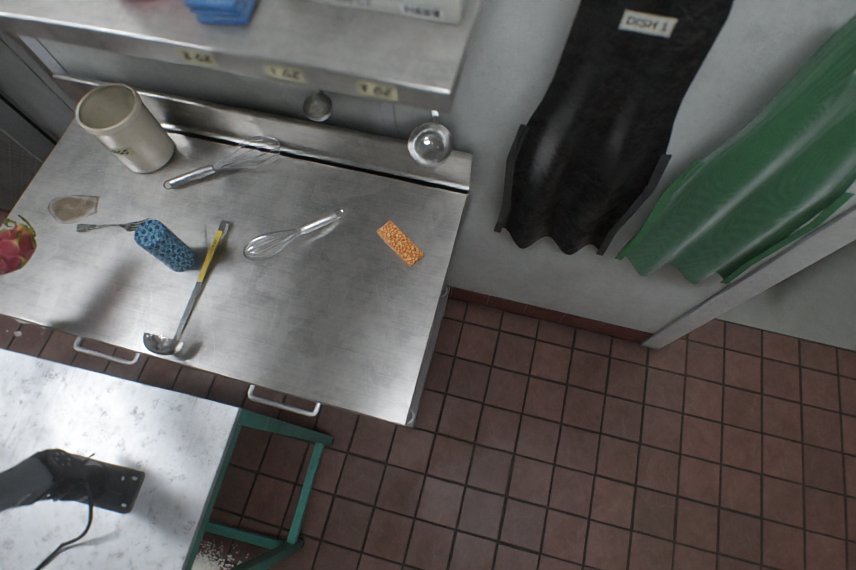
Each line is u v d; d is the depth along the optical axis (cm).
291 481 169.0
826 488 166.0
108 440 89.0
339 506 165.6
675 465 169.5
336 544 161.3
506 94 86.5
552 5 68.3
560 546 160.2
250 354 96.6
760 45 65.6
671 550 159.3
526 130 85.2
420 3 54.7
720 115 78.3
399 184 111.7
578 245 113.0
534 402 178.5
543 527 162.7
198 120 114.0
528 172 98.1
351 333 98.1
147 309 100.4
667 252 105.2
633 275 137.8
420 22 56.6
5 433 89.6
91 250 105.9
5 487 64.0
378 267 103.6
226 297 101.3
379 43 55.4
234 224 108.1
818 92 64.4
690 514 163.4
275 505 165.8
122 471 86.0
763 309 191.5
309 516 164.4
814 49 64.0
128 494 84.5
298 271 103.4
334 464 170.9
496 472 169.4
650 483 167.4
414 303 100.4
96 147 116.9
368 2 56.3
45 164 115.1
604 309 166.1
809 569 156.5
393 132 104.8
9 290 102.4
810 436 172.7
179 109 111.6
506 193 104.2
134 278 103.2
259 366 95.6
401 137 106.2
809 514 162.9
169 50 57.4
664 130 78.6
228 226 107.3
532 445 172.7
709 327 188.9
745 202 89.5
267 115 106.7
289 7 57.9
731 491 166.0
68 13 58.1
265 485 168.3
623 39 64.8
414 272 103.1
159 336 90.3
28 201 111.1
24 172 161.1
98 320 99.6
